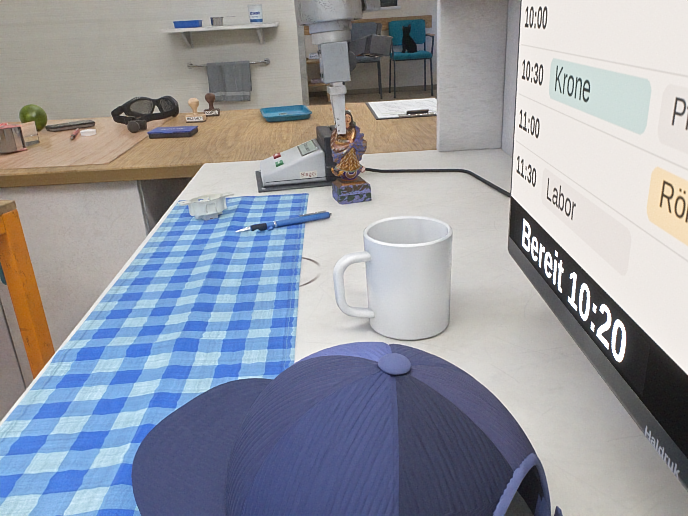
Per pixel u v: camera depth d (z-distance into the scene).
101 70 4.096
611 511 0.380
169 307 0.674
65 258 1.418
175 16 3.983
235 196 1.070
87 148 1.530
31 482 0.430
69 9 3.956
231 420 0.445
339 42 0.905
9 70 4.085
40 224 1.386
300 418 0.326
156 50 4.057
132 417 0.490
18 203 1.367
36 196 1.362
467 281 0.697
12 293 1.177
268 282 0.720
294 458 0.315
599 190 0.336
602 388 0.496
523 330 0.588
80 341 0.613
